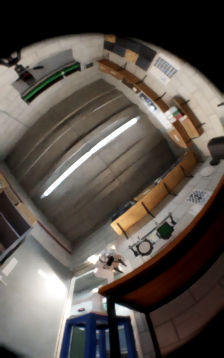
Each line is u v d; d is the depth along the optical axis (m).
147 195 1.684
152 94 1.232
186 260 0.395
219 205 0.288
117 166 2.425
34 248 1.566
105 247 1.884
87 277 3.357
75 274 1.902
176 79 0.565
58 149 2.415
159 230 0.943
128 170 2.439
